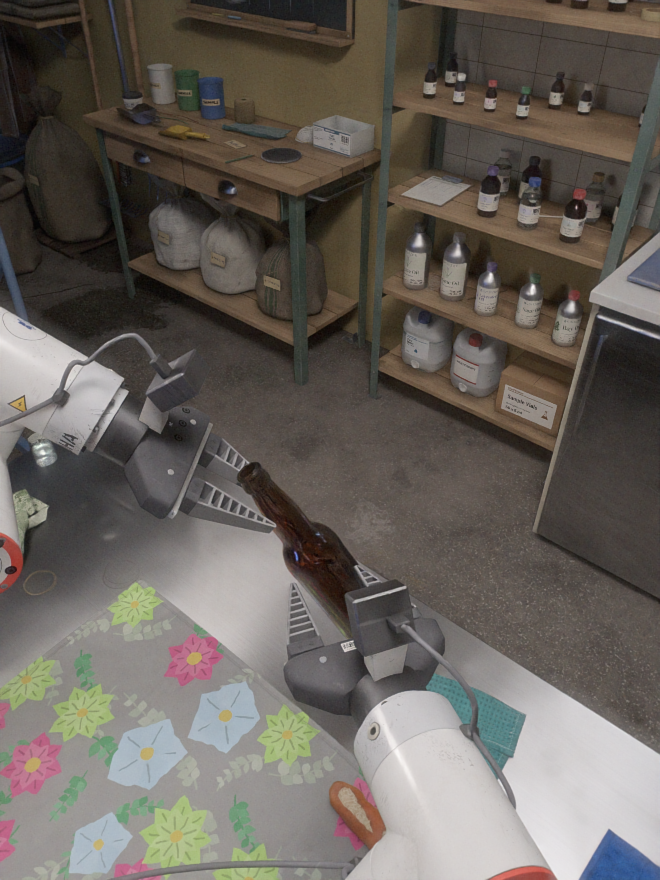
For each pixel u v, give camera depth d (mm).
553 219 2242
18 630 1074
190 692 997
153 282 3658
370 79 2579
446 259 2448
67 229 3807
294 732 954
